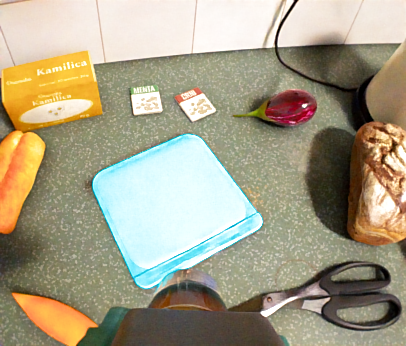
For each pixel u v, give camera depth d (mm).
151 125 620
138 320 77
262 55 713
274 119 611
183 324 76
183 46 680
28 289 484
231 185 573
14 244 511
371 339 480
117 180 563
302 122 604
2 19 547
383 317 495
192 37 665
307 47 735
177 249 520
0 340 448
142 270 505
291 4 638
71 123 612
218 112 641
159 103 634
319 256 534
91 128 610
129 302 487
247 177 587
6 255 503
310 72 702
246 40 695
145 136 609
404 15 697
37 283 489
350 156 618
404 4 671
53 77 555
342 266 512
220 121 633
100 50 648
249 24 663
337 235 551
